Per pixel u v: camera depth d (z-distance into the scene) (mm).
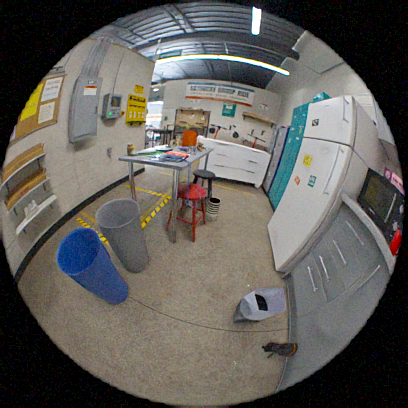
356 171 330
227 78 4849
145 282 750
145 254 831
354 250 254
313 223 629
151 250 1007
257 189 2611
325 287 361
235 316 588
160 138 4387
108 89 848
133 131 1766
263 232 1429
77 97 462
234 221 1541
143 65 1043
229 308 672
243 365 262
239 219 1591
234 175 2464
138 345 335
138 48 1295
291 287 743
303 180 848
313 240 665
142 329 447
